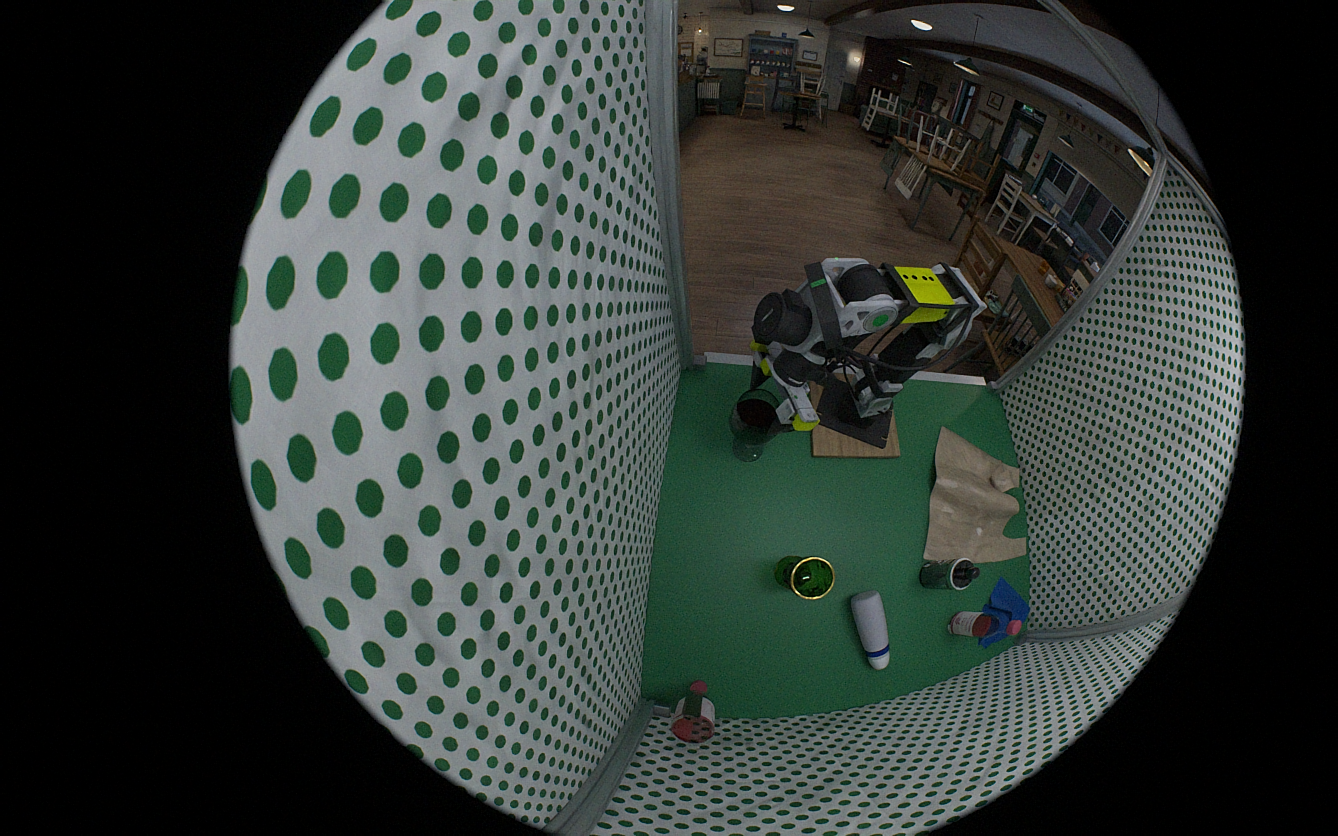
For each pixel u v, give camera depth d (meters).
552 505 0.191
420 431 0.080
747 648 0.418
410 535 0.063
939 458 0.633
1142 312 0.229
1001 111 3.152
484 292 0.118
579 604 0.209
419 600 0.053
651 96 0.260
